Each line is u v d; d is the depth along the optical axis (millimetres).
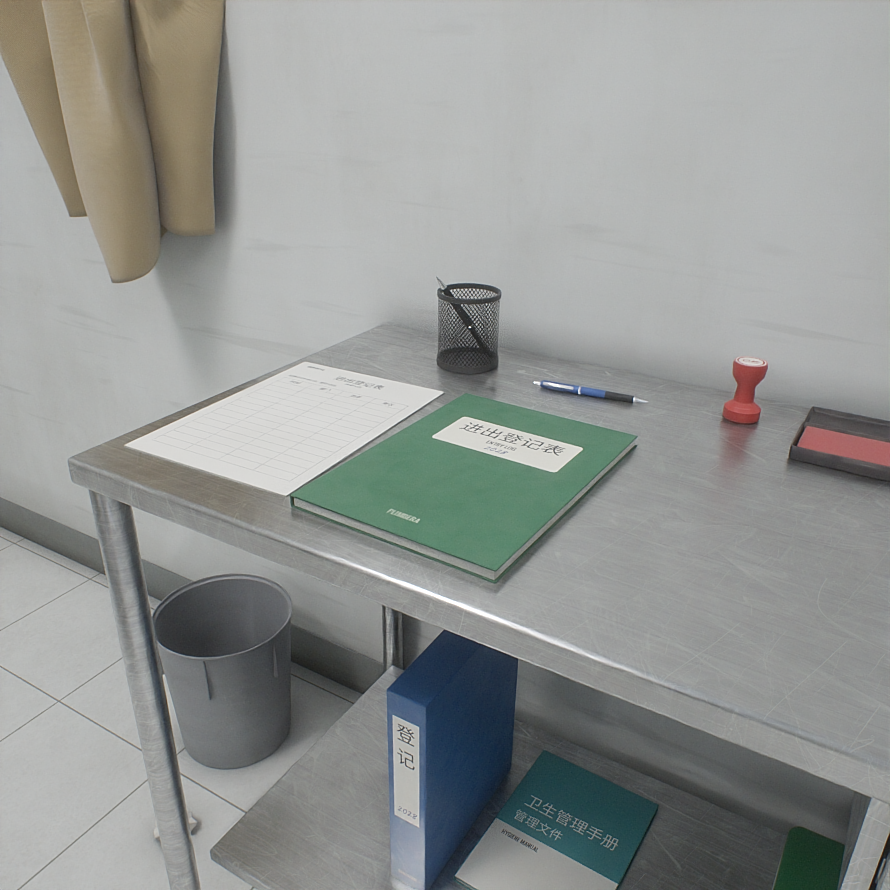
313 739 1499
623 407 936
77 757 1453
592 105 957
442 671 952
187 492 740
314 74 1139
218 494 737
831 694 513
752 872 1075
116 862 1265
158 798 996
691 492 752
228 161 1280
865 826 518
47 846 1289
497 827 1122
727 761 1207
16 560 2017
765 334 951
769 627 573
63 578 1950
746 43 851
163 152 1225
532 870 1063
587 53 938
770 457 822
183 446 822
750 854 1099
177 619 1469
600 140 967
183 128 1206
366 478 743
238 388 975
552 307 1081
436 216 1122
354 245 1213
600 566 640
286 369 1036
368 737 1280
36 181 1548
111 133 1164
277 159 1228
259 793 1387
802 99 844
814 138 851
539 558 649
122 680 1634
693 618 581
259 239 1307
